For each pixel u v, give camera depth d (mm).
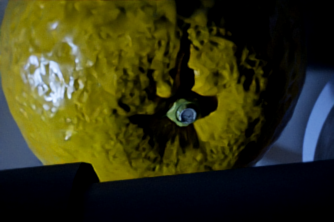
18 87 194
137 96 187
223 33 186
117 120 189
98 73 184
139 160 196
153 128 194
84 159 195
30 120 197
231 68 190
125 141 192
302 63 205
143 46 183
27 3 191
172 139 197
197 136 199
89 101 186
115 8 182
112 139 191
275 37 194
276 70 195
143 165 196
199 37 185
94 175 58
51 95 189
